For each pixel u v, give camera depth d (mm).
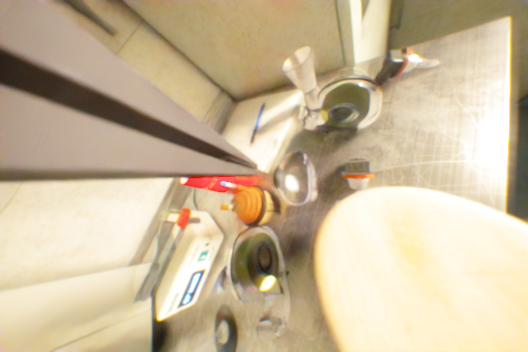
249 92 419
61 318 210
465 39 128
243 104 402
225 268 174
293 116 245
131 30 277
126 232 340
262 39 236
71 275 279
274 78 320
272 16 195
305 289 132
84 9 215
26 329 185
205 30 259
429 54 144
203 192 369
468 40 126
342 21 171
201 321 198
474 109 106
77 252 280
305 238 153
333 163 167
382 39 404
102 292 265
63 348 184
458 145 104
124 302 265
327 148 181
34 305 210
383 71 151
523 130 546
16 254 224
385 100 156
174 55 343
